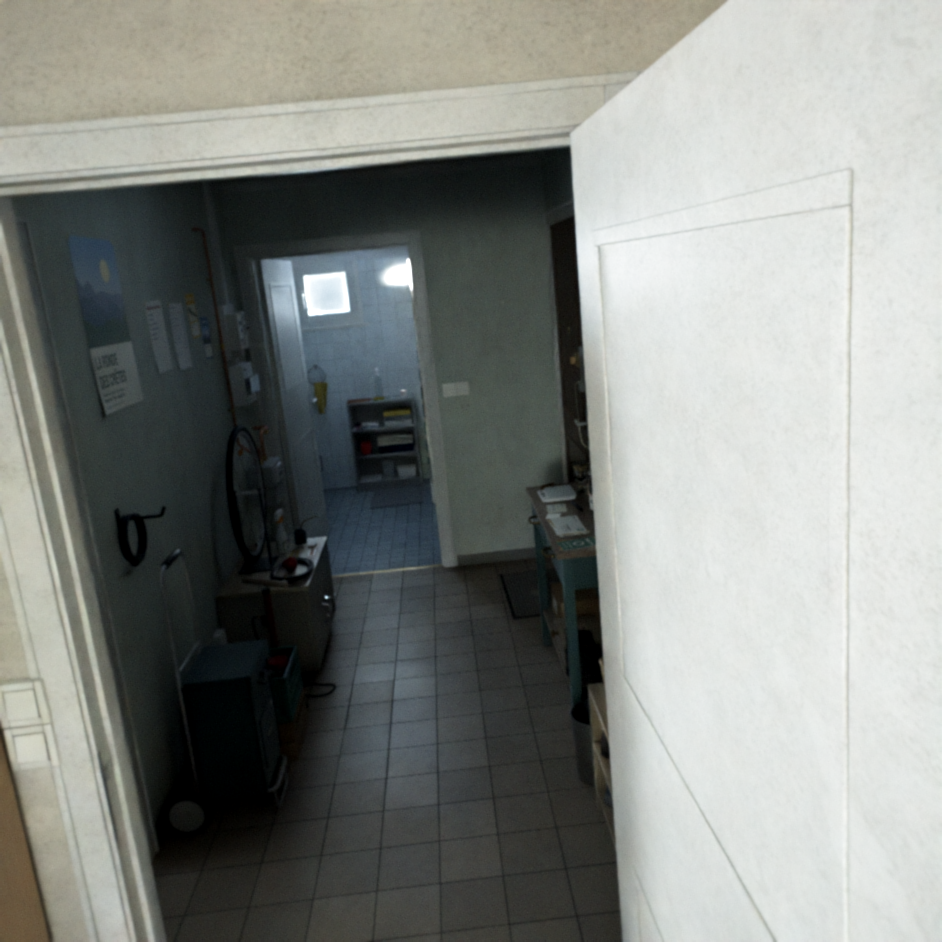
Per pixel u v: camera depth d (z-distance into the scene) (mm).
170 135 1256
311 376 7624
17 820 1482
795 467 643
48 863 1530
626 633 1280
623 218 1040
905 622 518
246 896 2678
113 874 1529
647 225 932
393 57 1258
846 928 645
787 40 584
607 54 1272
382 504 7101
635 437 1098
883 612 542
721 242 738
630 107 961
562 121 1280
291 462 5384
